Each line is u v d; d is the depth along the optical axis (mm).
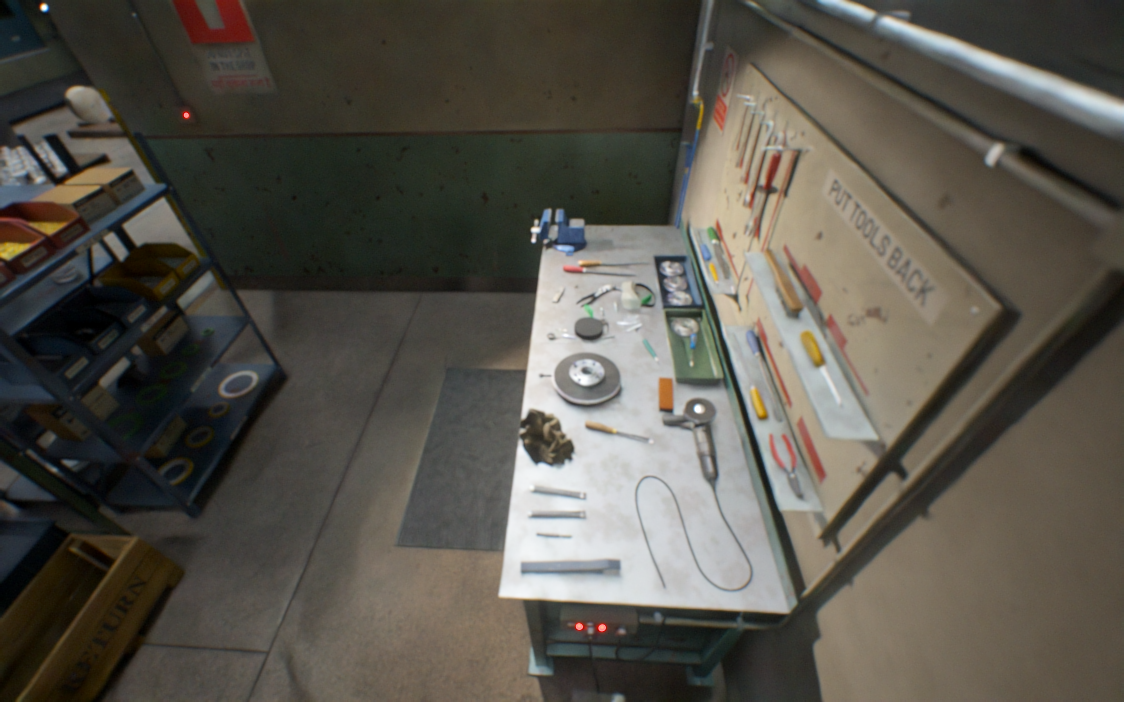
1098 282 517
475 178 3090
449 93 2746
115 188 2021
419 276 3662
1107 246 505
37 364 1675
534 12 2452
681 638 1666
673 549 1318
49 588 1884
